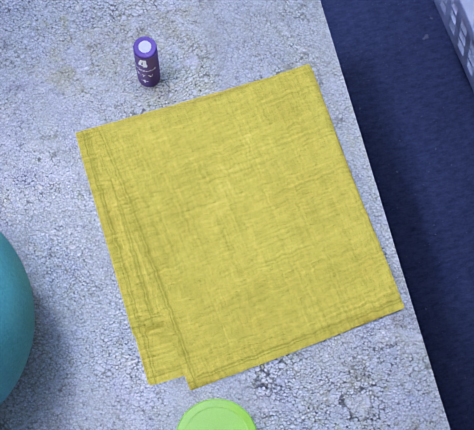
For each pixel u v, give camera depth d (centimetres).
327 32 101.0
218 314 94.3
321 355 93.9
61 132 98.3
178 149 97.6
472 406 166.7
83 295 94.8
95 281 95.1
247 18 101.2
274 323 94.3
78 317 94.4
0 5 101.1
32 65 99.8
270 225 96.1
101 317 94.4
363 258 95.4
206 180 97.0
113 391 92.9
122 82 99.5
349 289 95.1
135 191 96.6
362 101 178.1
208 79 99.7
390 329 94.6
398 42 180.6
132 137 97.8
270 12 101.4
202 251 95.5
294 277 95.0
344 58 179.8
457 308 170.2
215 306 94.3
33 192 96.9
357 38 180.7
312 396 93.1
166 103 99.1
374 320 94.7
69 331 94.1
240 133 98.1
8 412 92.4
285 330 94.2
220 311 94.3
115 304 94.7
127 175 97.0
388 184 174.8
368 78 179.0
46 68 99.7
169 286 94.7
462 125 177.4
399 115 177.6
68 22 100.8
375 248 95.4
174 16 101.1
